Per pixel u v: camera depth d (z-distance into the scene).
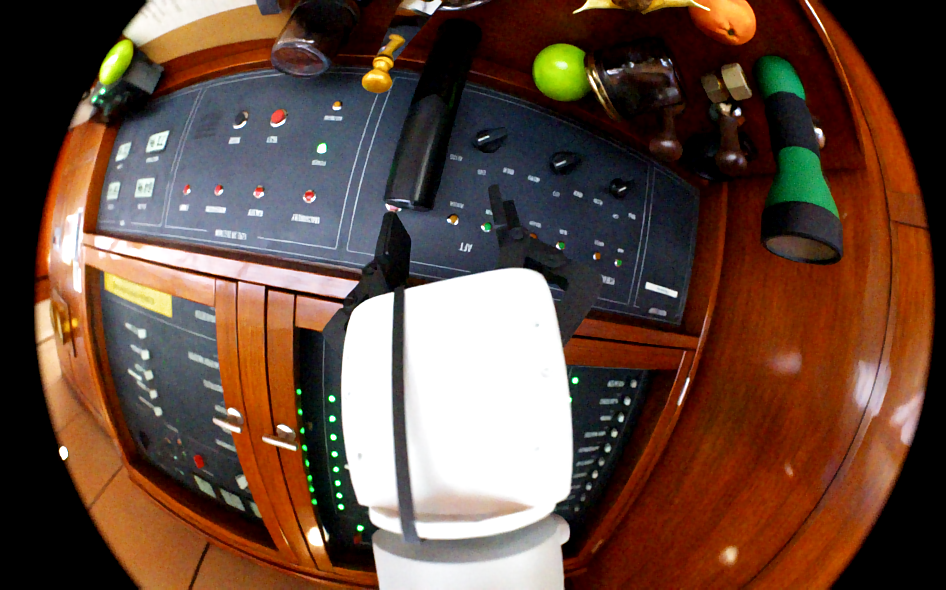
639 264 0.371
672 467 0.394
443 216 0.301
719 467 0.296
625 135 0.324
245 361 0.229
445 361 0.100
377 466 0.085
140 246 0.158
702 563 0.219
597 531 0.421
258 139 0.228
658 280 0.385
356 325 0.121
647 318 0.392
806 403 0.179
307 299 0.240
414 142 0.209
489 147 0.290
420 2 0.108
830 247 0.078
